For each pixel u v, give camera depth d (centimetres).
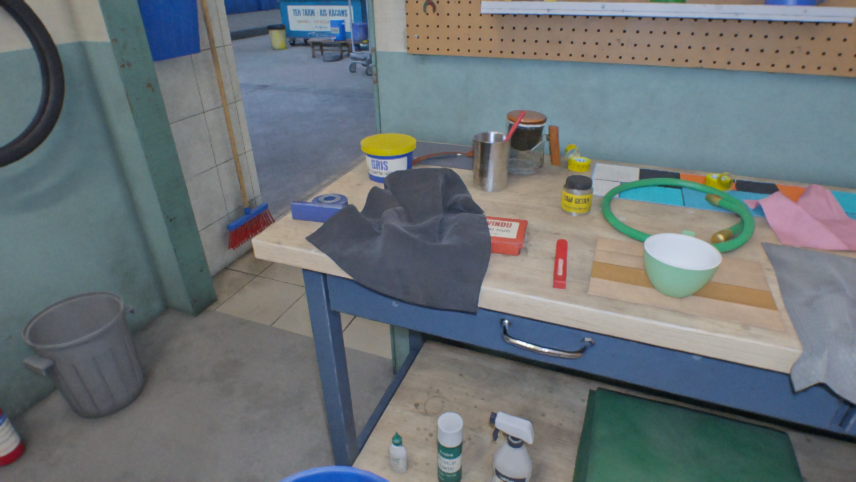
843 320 56.4
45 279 159.6
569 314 65.2
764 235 80.3
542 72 109.5
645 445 108.0
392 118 128.6
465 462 114.8
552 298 65.7
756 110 97.5
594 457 105.7
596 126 110.5
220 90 212.0
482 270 70.8
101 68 159.5
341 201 87.6
